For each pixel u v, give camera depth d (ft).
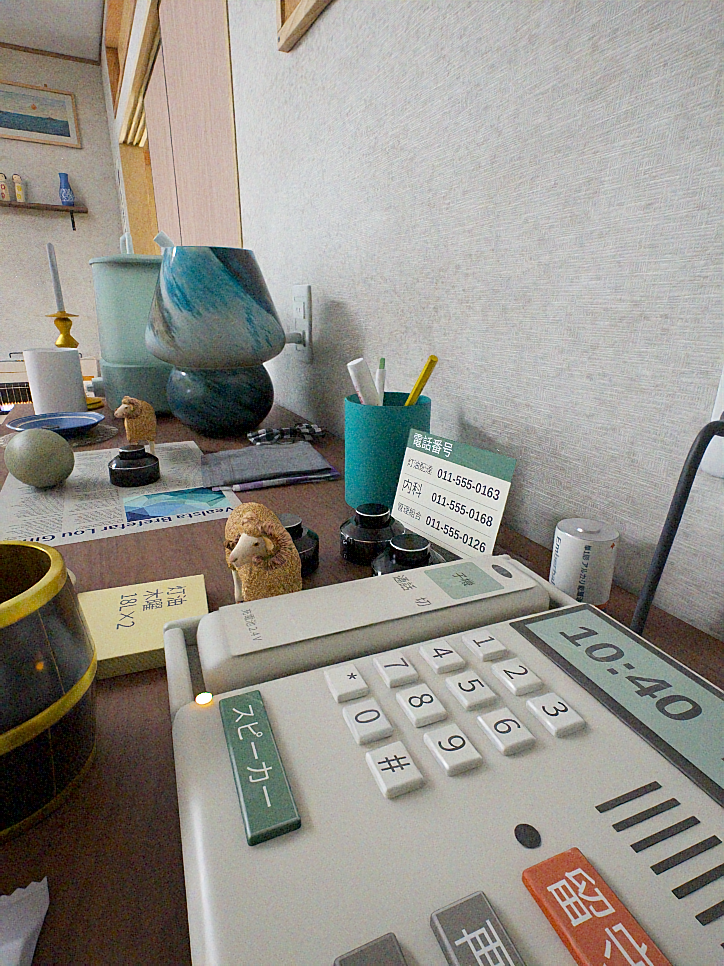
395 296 1.965
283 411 3.082
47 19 9.593
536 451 1.426
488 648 0.720
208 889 0.439
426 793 0.520
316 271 2.590
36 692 0.603
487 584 0.872
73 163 11.474
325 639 0.739
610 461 1.222
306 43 2.353
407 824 0.490
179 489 1.793
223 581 1.208
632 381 1.146
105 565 1.279
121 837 0.636
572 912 0.414
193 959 0.410
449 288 1.670
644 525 1.167
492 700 0.633
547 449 1.390
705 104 0.954
